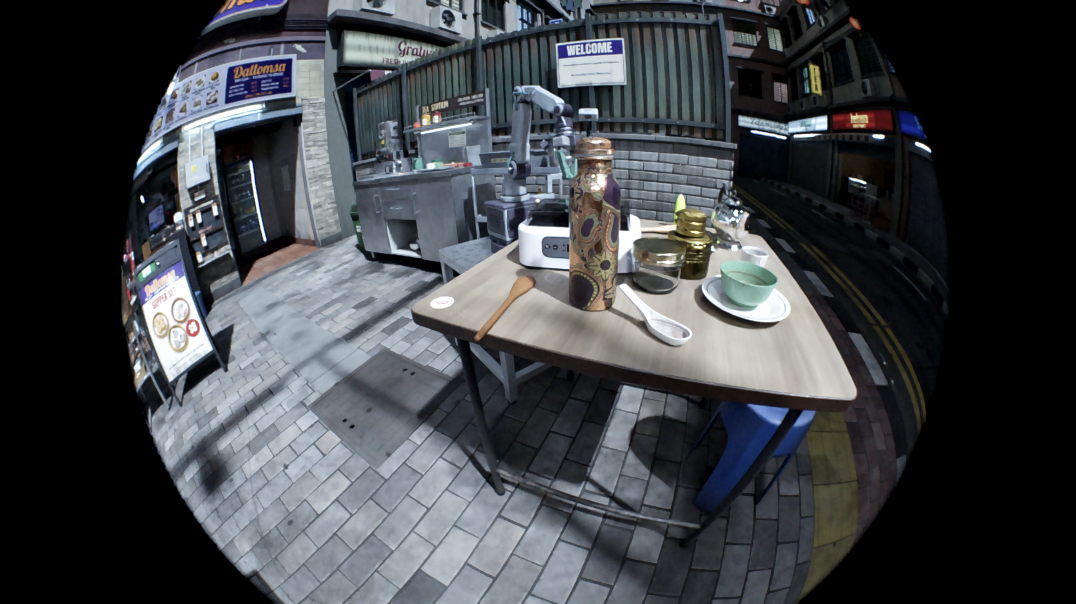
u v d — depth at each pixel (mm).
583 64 1996
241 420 955
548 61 2161
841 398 235
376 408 1210
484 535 717
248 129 2813
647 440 1027
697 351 377
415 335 1760
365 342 1687
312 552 516
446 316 496
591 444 1044
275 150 3654
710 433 1001
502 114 2518
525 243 649
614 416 1163
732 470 617
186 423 740
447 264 1368
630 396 1257
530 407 1240
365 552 589
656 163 2058
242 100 1975
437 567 593
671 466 901
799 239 3294
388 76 2823
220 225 2220
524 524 756
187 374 1107
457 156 2703
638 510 765
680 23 1570
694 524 549
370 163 3343
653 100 1952
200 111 1437
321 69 2957
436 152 2776
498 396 1308
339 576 471
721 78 1640
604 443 1042
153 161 943
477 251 1352
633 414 1162
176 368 866
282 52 2262
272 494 666
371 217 2713
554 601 506
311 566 460
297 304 2166
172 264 918
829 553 282
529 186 2585
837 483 557
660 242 550
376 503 778
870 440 615
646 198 2200
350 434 1051
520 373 1245
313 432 1019
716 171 1876
